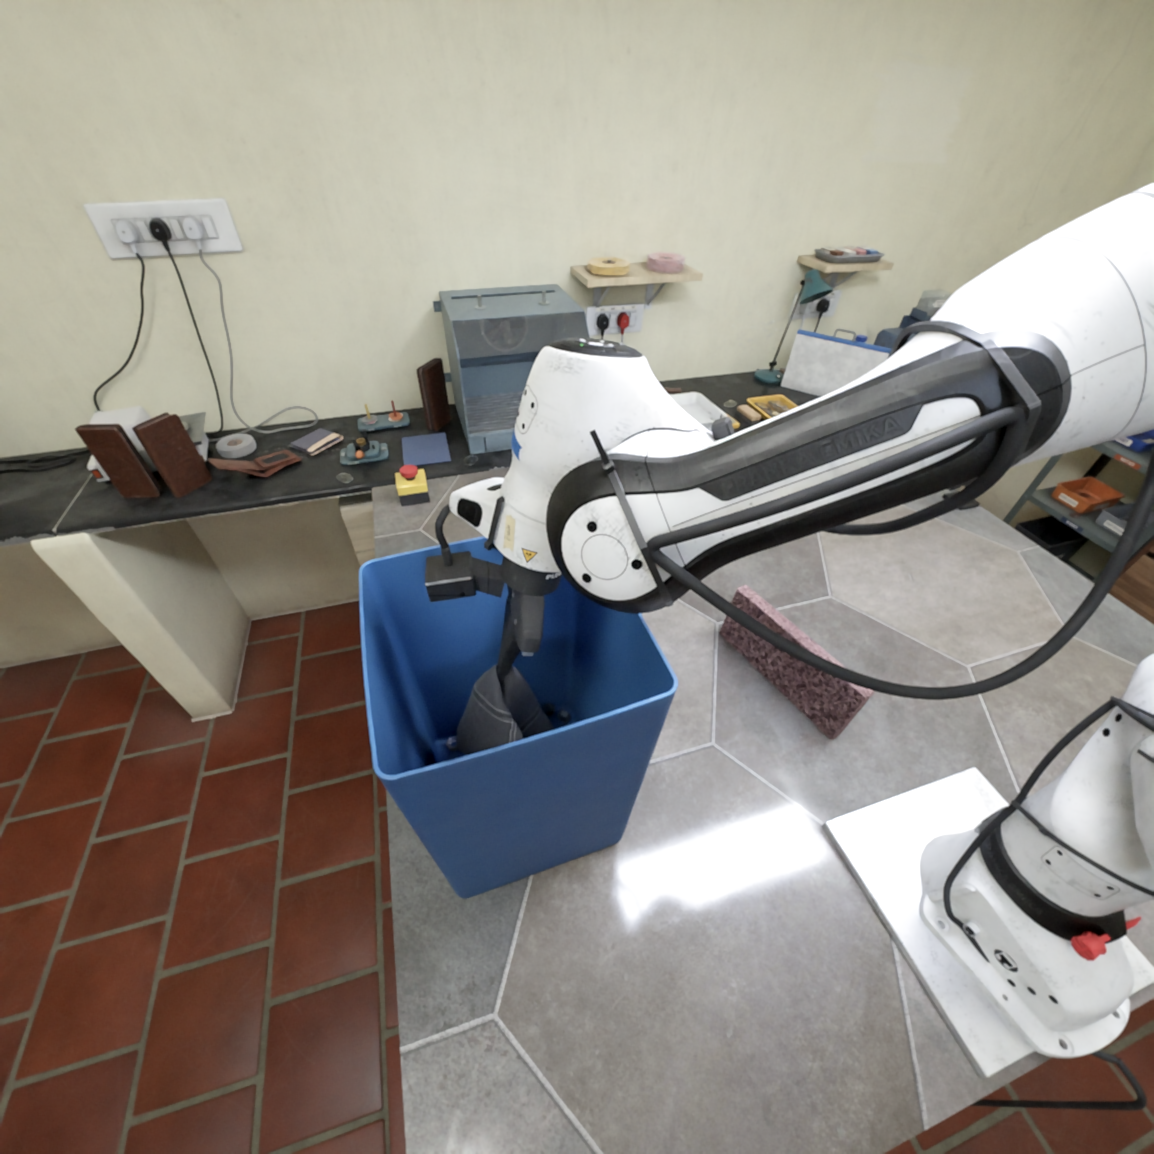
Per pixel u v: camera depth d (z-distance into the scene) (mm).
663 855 659
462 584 444
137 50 988
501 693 548
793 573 1056
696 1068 511
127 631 1397
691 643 916
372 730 380
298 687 1811
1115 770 448
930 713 819
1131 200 214
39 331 1239
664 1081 504
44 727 1673
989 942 550
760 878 641
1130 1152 1018
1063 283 210
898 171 1579
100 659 1879
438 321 1496
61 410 1365
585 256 1491
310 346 1442
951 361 209
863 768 749
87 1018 1145
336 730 1692
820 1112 489
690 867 649
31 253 1140
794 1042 527
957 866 564
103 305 1243
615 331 1662
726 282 1666
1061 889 477
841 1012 545
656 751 764
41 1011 1151
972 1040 518
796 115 1397
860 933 599
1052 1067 1114
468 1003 546
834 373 1709
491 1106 489
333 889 1352
